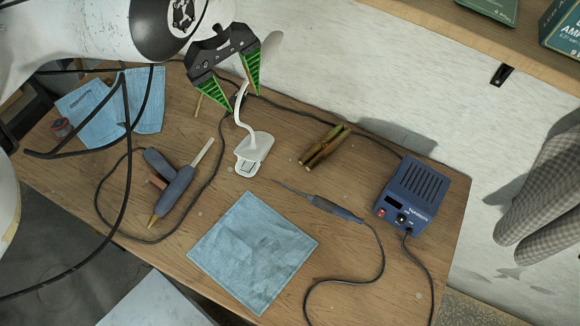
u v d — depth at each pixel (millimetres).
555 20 364
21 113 1543
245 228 744
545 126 635
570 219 641
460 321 1392
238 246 723
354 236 755
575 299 1080
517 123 665
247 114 896
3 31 241
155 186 777
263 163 828
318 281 701
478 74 626
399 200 716
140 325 766
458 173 857
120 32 256
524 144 697
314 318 664
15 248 1391
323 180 817
